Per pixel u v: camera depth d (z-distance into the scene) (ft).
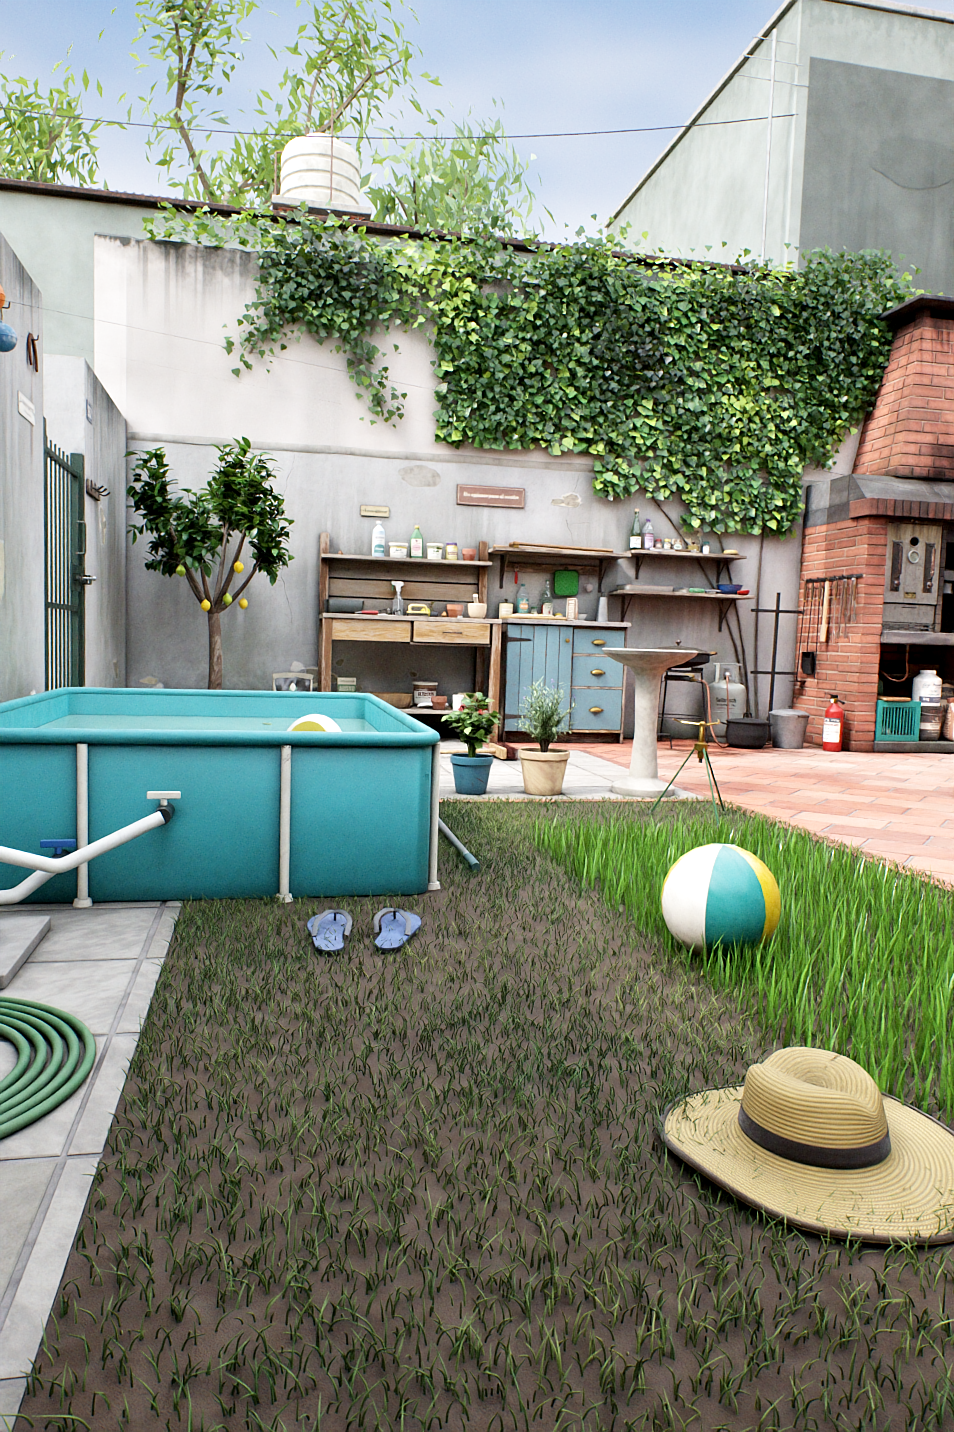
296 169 37.459
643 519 23.809
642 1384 2.956
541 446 23.119
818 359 24.132
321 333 21.450
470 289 22.280
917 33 34.351
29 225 29.005
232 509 19.840
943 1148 4.266
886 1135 4.150
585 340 22.712
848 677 22.640
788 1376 3.047
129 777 8.037
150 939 7.197
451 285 22.040
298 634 22.376
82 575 15.919
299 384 21.869
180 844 8.170
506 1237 3.714
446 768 17.292
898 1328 3.280
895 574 22.280
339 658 22.612
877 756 21.648
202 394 21.474
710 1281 3.493
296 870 8.388
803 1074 4.412
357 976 6.470
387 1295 3.364
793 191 33.947
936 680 22.803
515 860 9.927
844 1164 4.041
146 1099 4.632
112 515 19.546
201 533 18.422
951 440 23.223
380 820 8.497
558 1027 5.765
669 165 44.266
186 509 20.483
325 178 37.372
